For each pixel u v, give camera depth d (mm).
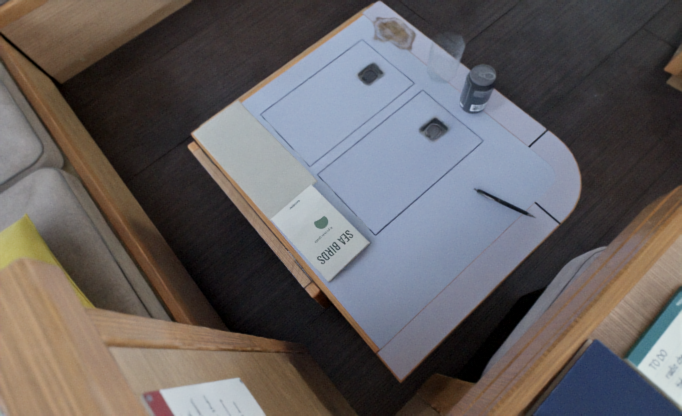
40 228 859
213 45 1609
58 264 775
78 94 1557
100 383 212
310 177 930
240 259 1271
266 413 458
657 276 431
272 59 1564
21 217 872
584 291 462
